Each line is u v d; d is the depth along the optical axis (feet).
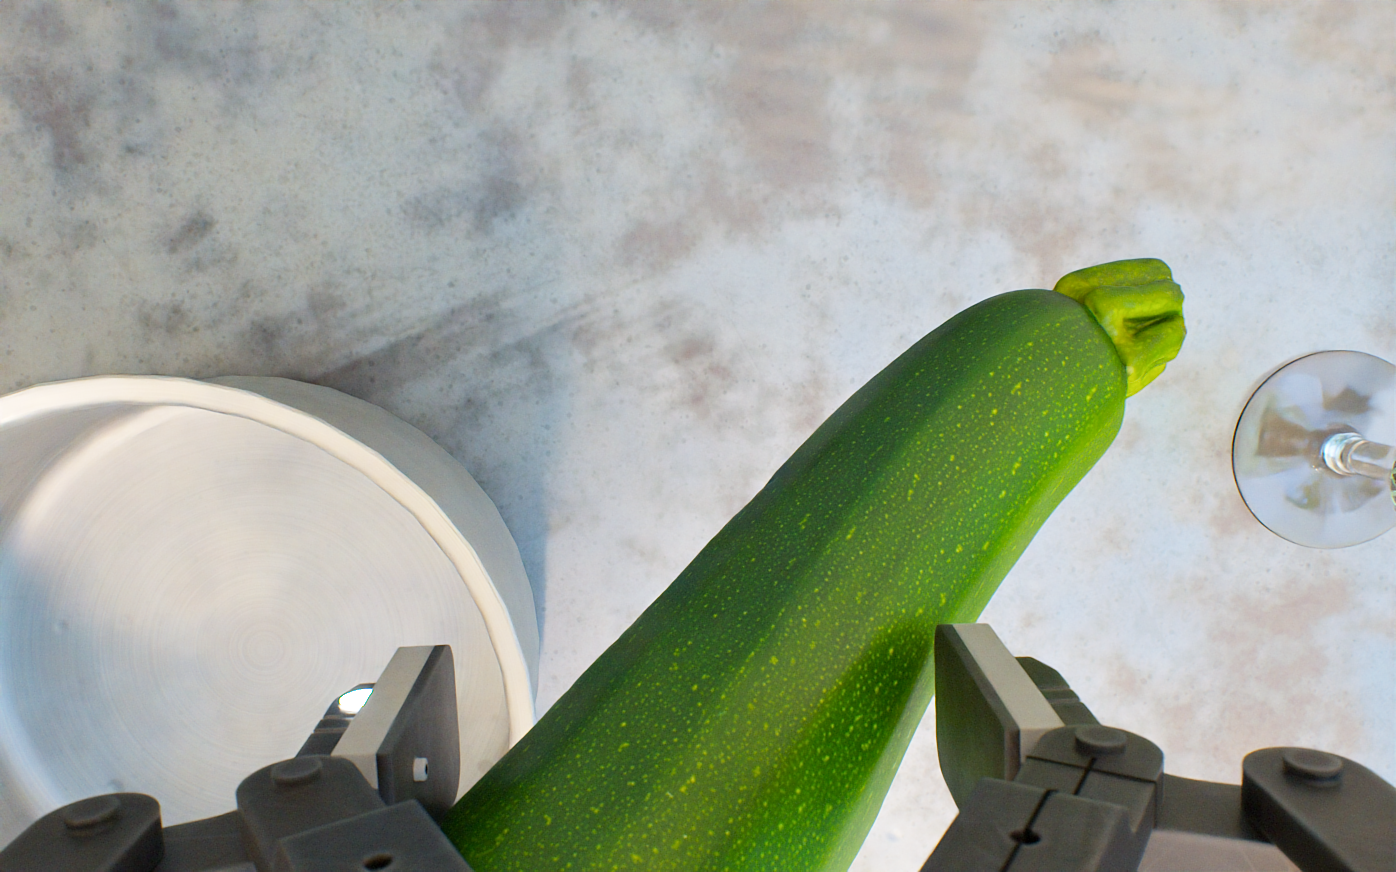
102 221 1.324
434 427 1.361
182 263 1.332
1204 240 1.359
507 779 0.538
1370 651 1.423
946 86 1.333
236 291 1.337
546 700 1.404
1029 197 1.350
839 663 0.550
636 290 1.348
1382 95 1.348
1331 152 1.352
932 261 1.356
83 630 1.375
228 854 0.415
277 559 1.371
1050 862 0.326
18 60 1.304
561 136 1.326
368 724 0.478
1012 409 0.619
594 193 1.334
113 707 1.386
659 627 0.573
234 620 1.378
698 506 1.380
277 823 0.399
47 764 1.390
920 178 1.344
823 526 0.584
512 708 1.074
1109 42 1.333
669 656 0.552
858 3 1.320
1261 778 0.402
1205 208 1.357
